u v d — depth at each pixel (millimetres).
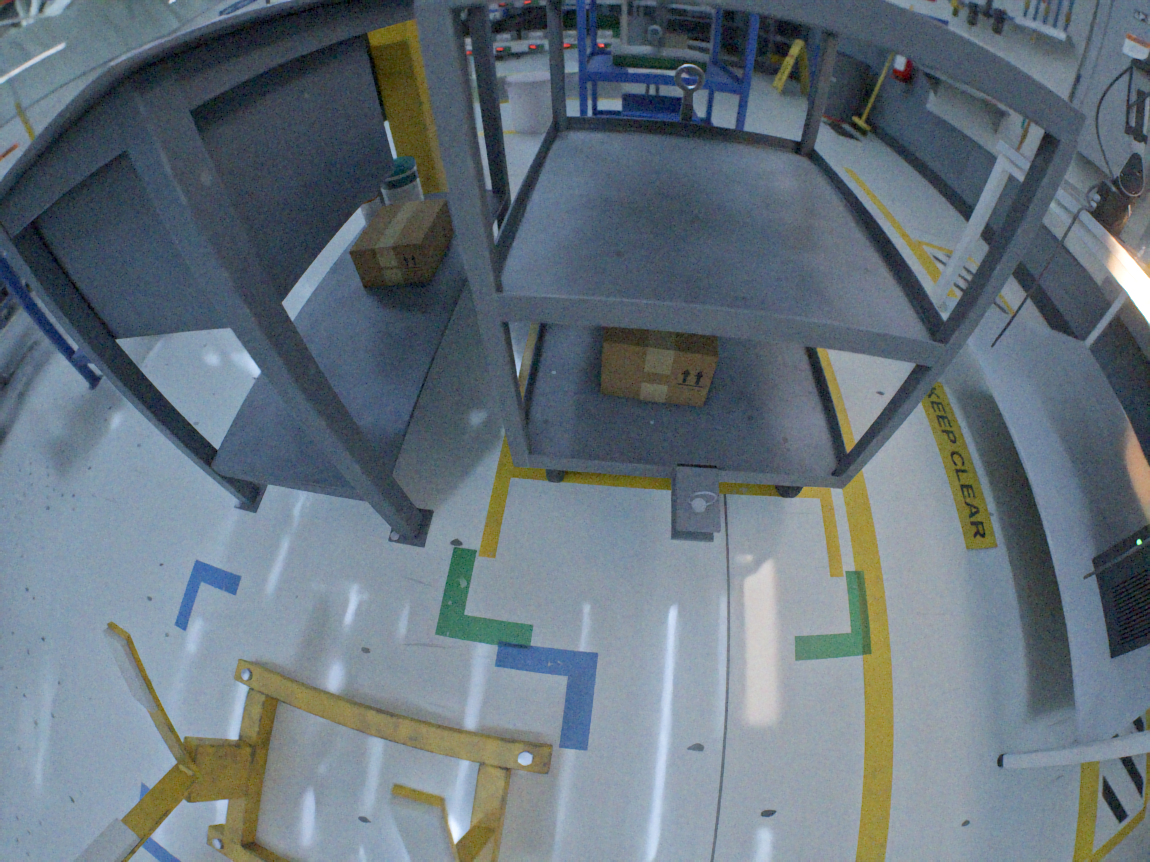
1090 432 656
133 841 235
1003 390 753
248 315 378
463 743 611
